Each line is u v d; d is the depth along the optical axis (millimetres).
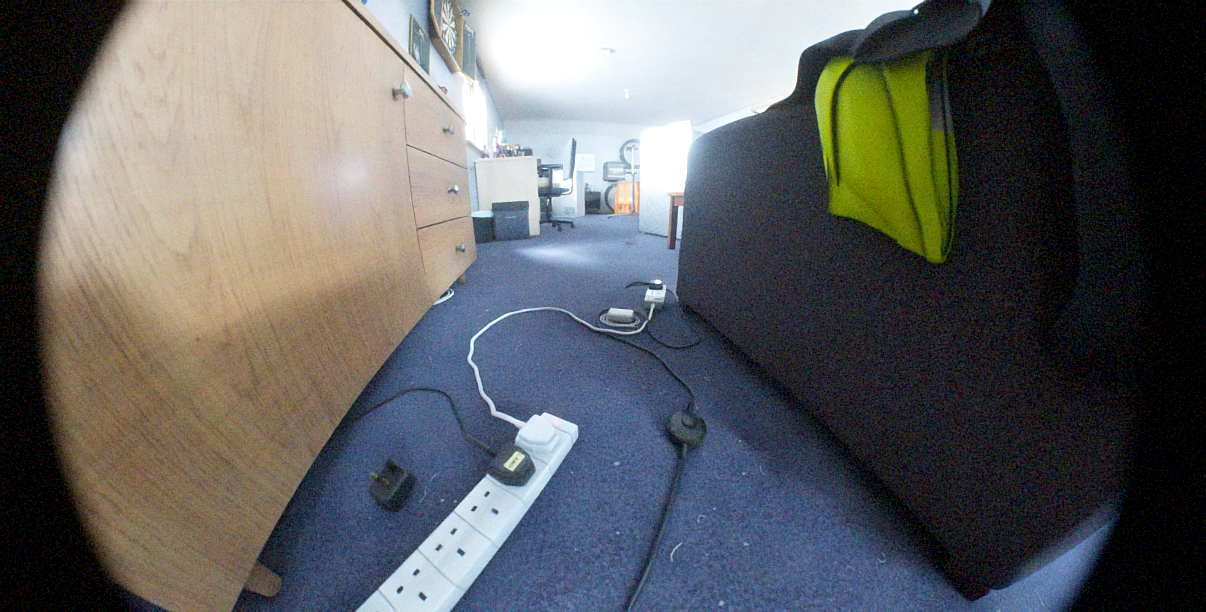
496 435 354
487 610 148
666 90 3082
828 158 219
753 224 434
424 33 933
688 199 661
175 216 62
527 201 2050
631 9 1439
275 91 124
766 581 161
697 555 200
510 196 2183
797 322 355
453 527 201
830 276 290
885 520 174
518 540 218
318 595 109
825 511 212
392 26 663
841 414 271
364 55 242
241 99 92
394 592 129
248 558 69
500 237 2122
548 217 2742
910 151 129
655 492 275
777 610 133
